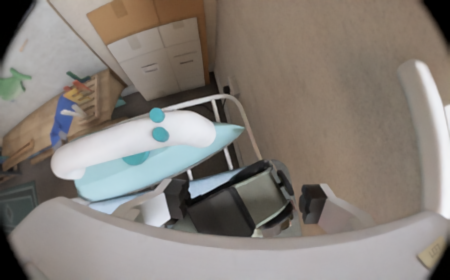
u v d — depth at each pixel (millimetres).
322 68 198
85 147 124
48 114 677
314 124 258
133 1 441
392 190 124
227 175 257
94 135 130
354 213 60
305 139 298
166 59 822
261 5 283
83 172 181
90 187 185
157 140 129
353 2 103
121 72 870
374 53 111
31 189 925
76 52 515
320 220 79
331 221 72
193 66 948
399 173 114
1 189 817
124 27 539
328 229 74
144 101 1137
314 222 81
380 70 112
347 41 139
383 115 125
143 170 198
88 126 699
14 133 619
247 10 355
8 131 598
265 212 87
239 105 289
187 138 154
